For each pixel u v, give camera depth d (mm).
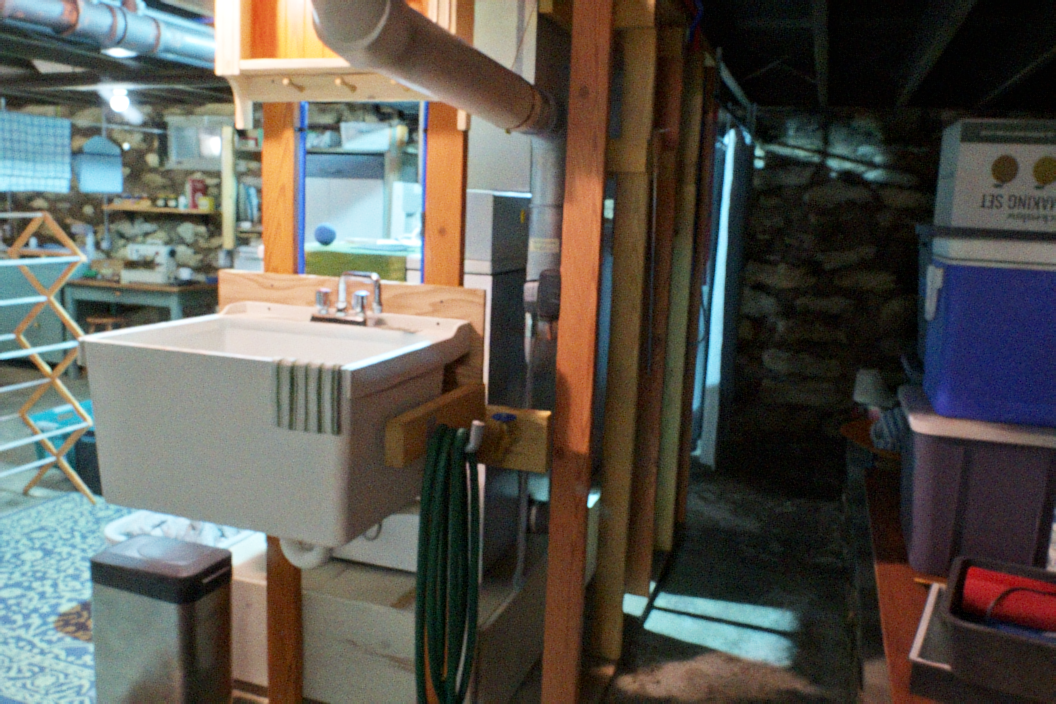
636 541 3108
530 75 2269
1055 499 1980
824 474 4850
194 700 2175
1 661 2559
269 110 2149
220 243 6526
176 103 6509
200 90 5555
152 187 6665
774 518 4112
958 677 1490
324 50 2068
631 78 2434
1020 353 2011
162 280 6231
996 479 2013
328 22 1194
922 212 4990
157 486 1715
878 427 3824
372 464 1672
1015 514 2015
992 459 2007
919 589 2026
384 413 1690
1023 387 2020
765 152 5225
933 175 4942
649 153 2449
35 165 4232
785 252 5257
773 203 5228
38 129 4235
